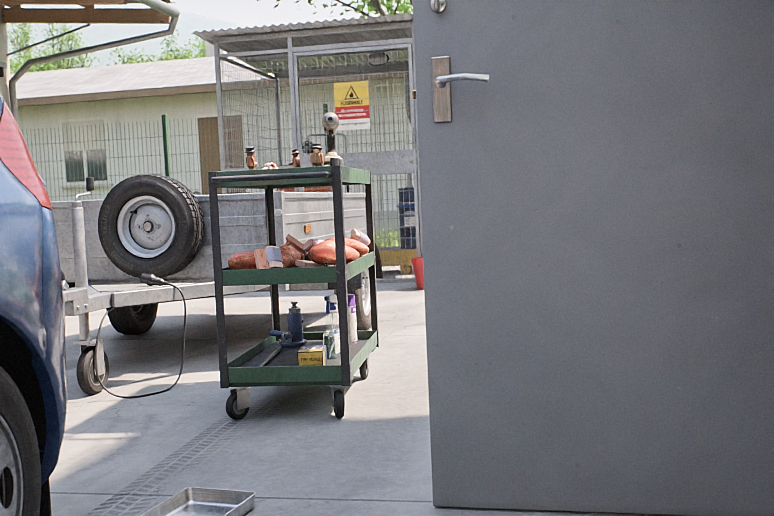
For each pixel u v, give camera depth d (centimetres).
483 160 204.6
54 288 184.6
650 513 202.4
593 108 198.2
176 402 343.8
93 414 329.8
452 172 206.5
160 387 373.9
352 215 551.1
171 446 280.9
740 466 197.2
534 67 200.4
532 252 203.8
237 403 309.7
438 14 204.3
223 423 307.5
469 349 208.9
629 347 200.6
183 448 277.9
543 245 203.1
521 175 203.0
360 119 749.0
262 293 744.8
